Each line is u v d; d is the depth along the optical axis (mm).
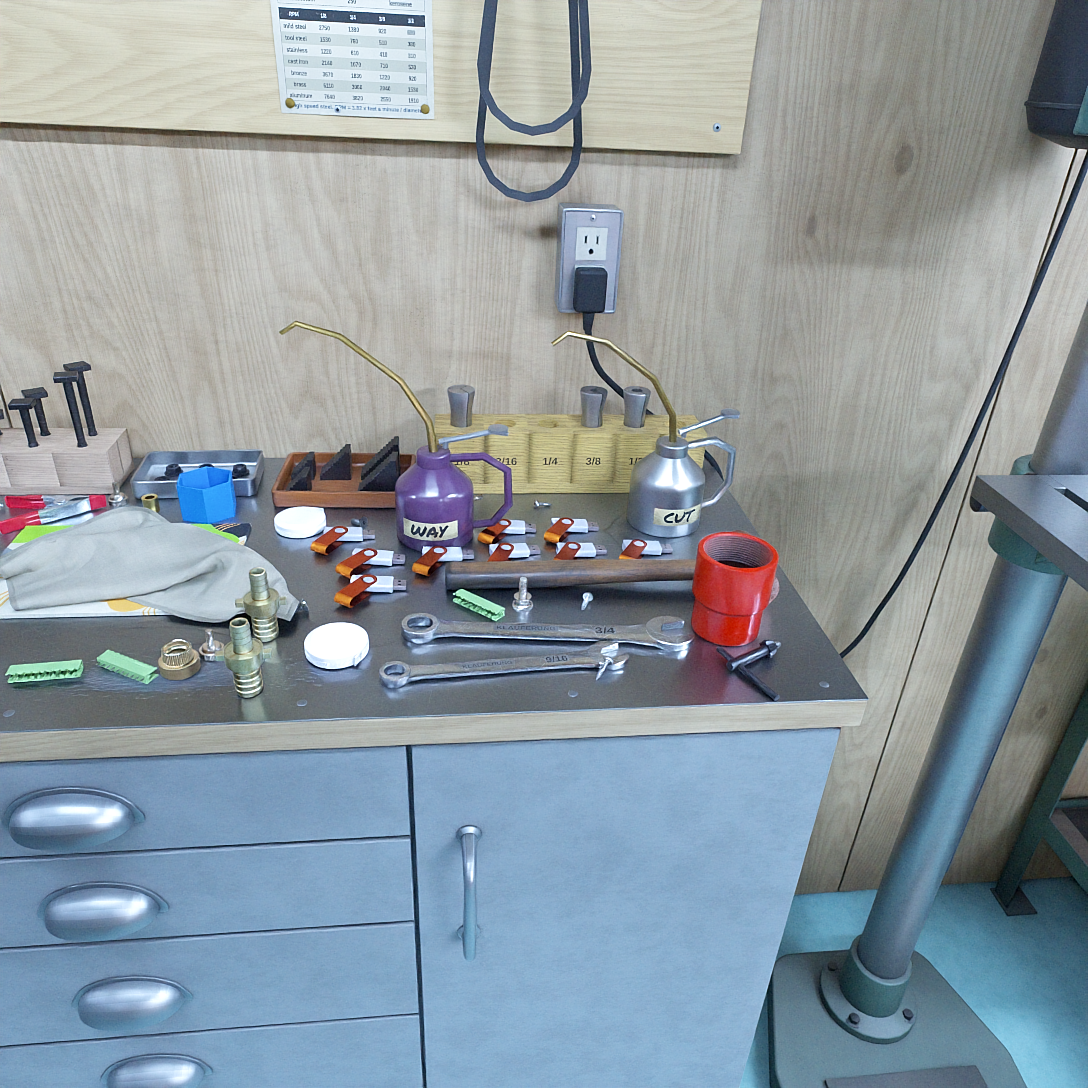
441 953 795
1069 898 1619
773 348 1044
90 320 938
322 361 989
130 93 819
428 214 923
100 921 690
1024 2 885
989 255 1016
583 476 982
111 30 793
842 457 1130
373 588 784
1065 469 880
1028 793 1512
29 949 732
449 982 818
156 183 879
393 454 943
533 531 902
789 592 824
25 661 678
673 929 816
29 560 770
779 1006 1355
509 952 806
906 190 967
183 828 681
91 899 693
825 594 1241
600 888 774
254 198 896
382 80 836
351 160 888
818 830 1498
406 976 806
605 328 1008
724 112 886
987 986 1452
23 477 913
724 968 857
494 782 694
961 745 1067
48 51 795
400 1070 882
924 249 1003
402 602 777
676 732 682
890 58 898
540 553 866
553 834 732
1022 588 951
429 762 675
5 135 843
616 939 814
